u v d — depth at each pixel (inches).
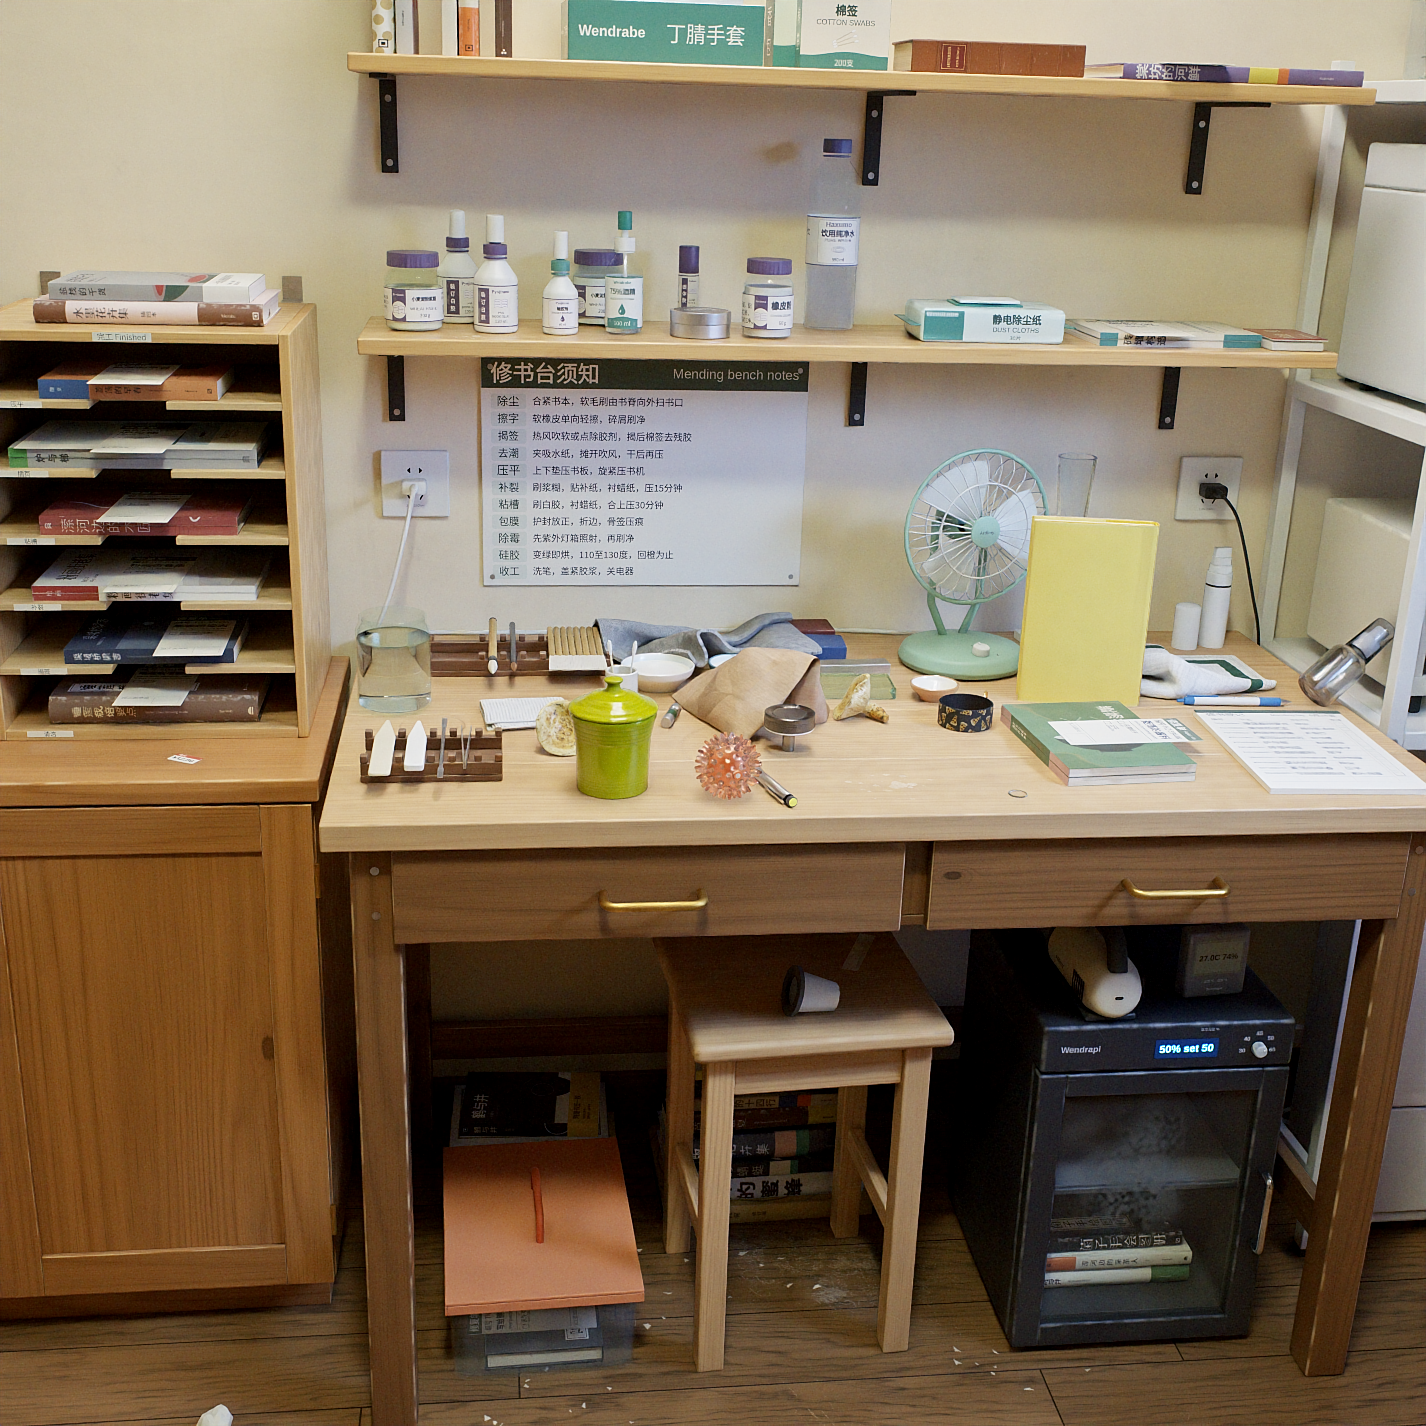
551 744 73.79
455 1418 77.77
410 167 82.80
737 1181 91.63
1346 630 88.21
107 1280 80.70
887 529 91.46
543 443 87.68
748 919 70.07
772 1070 76.63
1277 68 77.62
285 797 73.84
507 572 89.66
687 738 76.38
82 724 77.80
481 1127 91.08
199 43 79.97
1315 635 91.57
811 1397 79.73
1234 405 91.42
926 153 85.35
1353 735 78.59
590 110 82.89
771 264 79.43
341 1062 86.41
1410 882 73.64
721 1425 77.86
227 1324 83.25
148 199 81.92
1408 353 81.56
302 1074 78.35
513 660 82.37
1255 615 92.43
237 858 74.83
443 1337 82.84
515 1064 99.41
